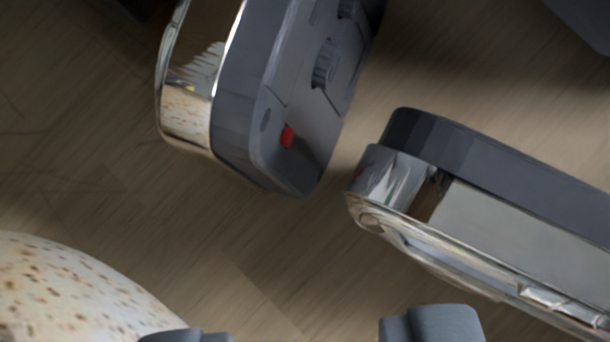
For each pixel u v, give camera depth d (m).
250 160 0.262
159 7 0.358
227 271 0.344
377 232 0.272
